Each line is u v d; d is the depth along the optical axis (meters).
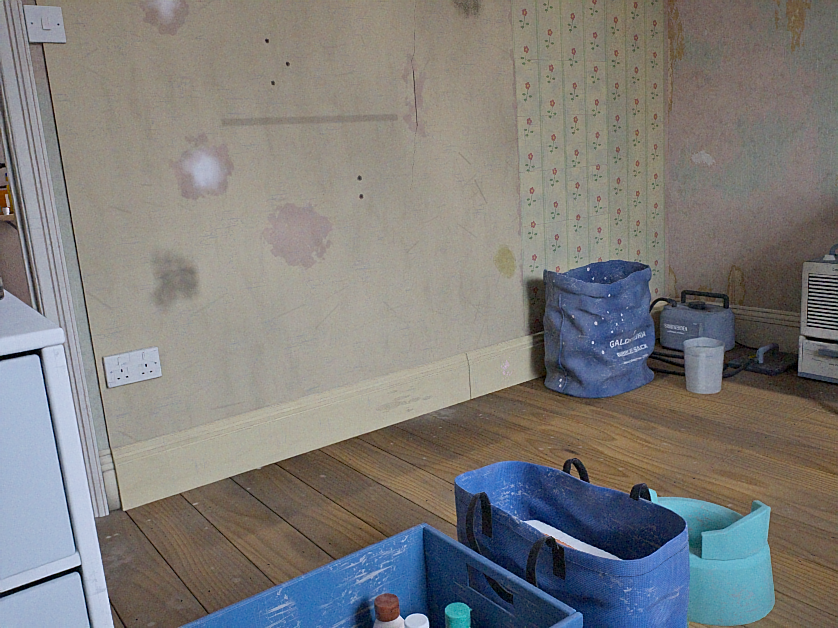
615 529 1.310
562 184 3.025
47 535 0.600
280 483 2.200
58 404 0.596
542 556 1.188
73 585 0.617
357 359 2.530
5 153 1.870
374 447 2.427
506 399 2.806
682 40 3.264
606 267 3.022
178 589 1.671
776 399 2.594
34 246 1.889
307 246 2.361
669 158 3.425
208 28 2.085
